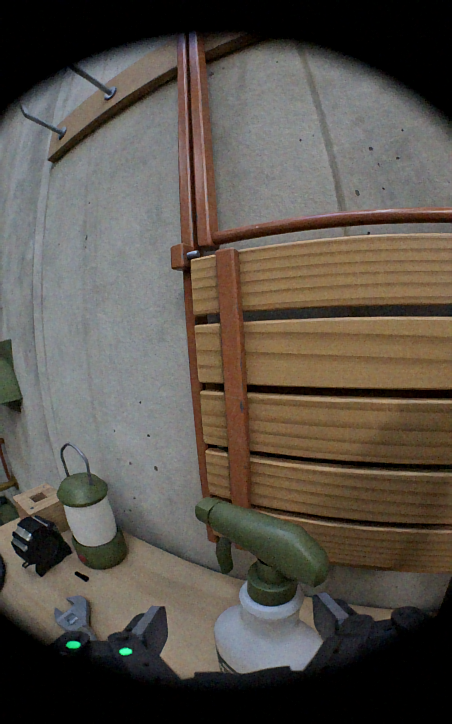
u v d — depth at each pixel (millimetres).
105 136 370
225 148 274
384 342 186
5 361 635
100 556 346
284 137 239
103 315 404
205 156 246
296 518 243
